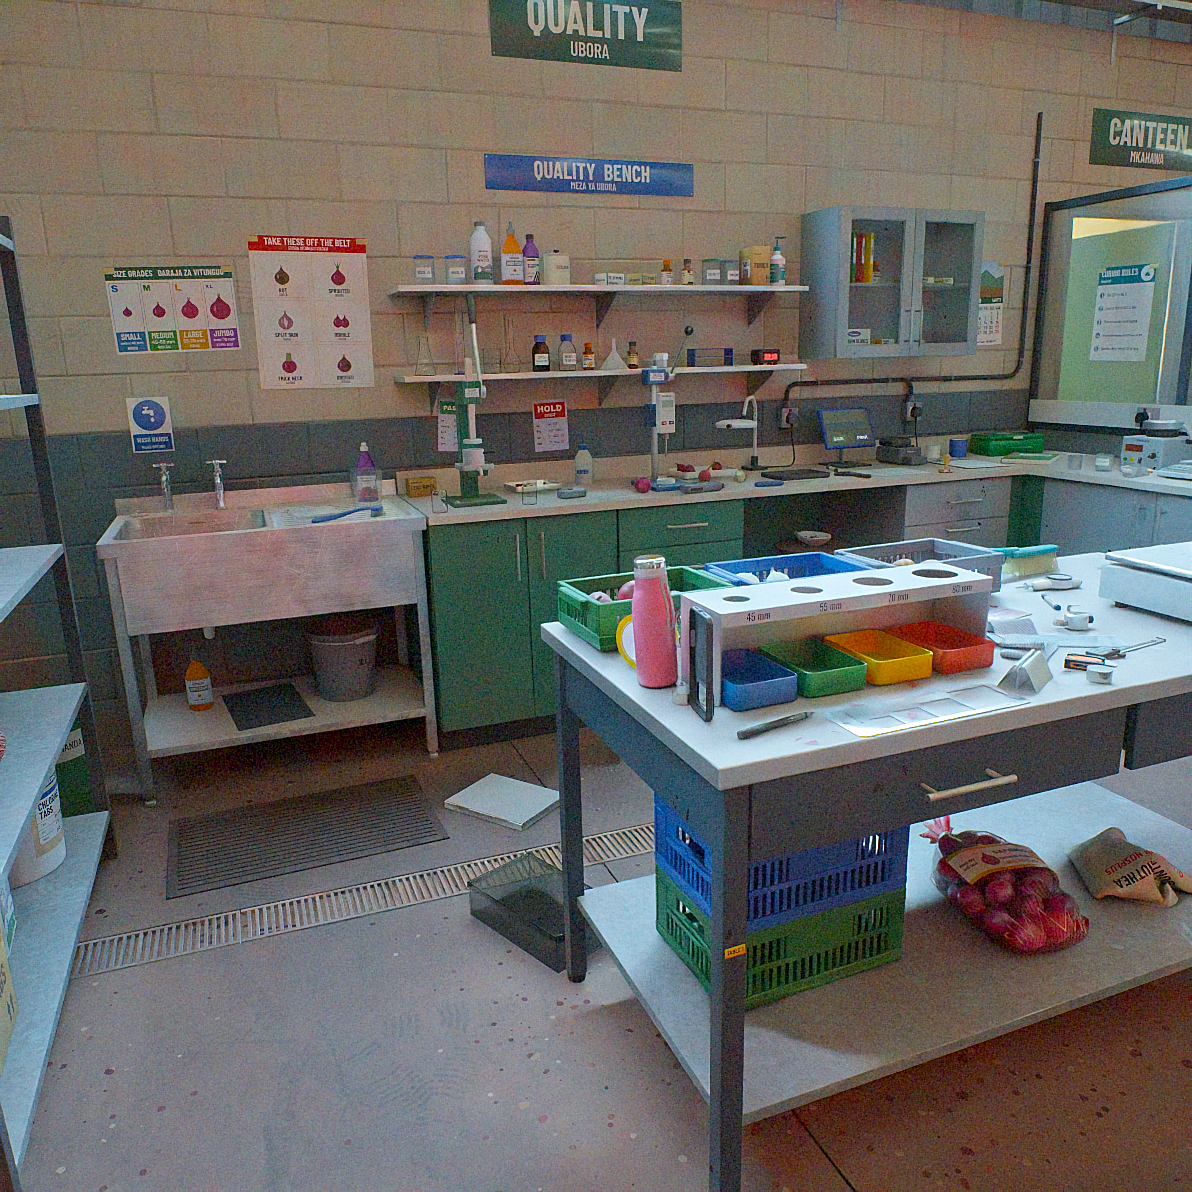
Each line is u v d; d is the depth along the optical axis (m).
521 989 2.152
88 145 3.120
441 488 3.796
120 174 3.172
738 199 3.994
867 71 4.074
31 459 3.271
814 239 4.039
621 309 3.922
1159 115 4.694
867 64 4.065
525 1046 1.971
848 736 1.364
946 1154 1.670
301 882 2.625
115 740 3.586
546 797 3.047
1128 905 2.016
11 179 3.064
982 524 4.078
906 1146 1.690
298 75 3.296
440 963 2.253
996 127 4.370
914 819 1.444
